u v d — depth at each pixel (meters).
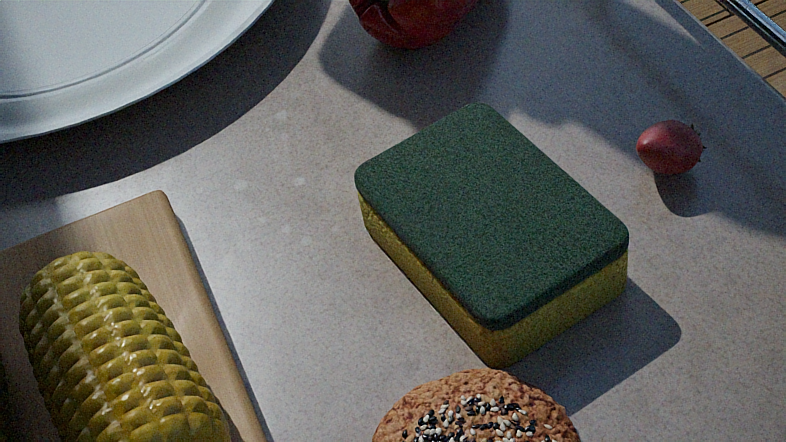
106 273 0.384
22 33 0.562
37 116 0.505
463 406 0.380
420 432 0.376
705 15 1.874
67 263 0.387
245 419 0.389
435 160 0.434
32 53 0.550
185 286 0.432
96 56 0.543
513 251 0.400
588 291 0.403
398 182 0.429
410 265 0.426
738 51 1.808
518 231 0.406
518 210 0.412
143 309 0.374
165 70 0.512
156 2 0.565
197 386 0.361
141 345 0.360
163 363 0.358
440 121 0.448
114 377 0.350
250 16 0.525
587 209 0.409
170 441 0.338
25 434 0.396
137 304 0.377
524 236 0.404
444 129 0.445
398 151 0.440
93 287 0.376
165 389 0.347
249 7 0.533
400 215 0.418
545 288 0.388
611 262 0.403
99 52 0.544
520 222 0.409
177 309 0.425
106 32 0.554
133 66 0.532
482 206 0.416
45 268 0.390
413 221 0.415
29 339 0.382
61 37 0.556
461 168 0.430
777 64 1.778
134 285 0.385
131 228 0.455
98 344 0.359
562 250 0.398
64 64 0.542
